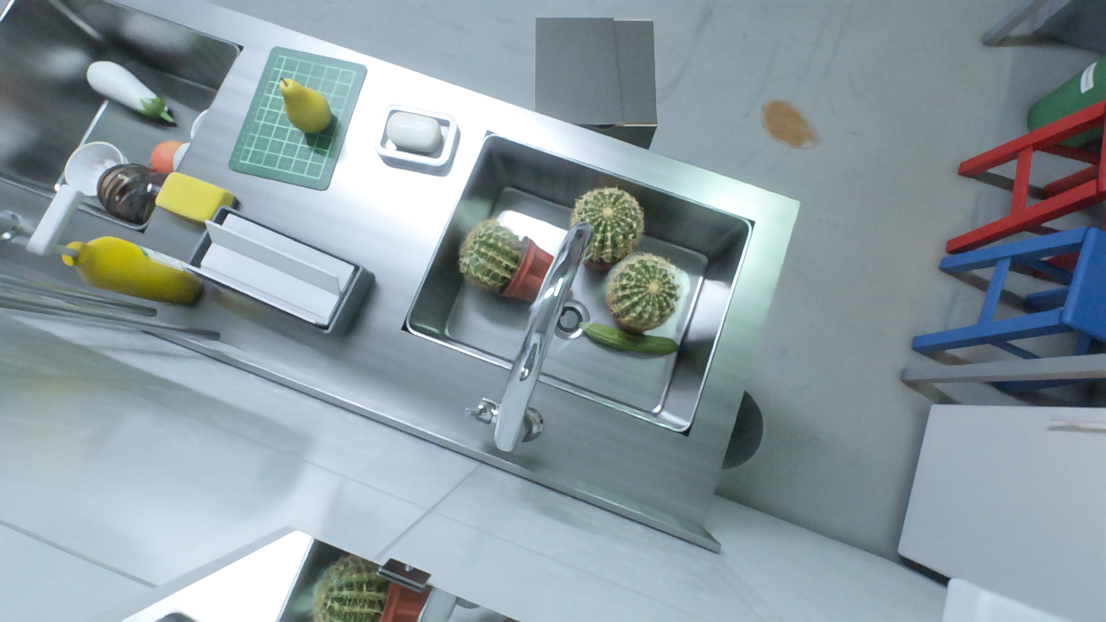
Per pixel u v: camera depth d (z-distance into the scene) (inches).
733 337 28.96
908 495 59.66
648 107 42.48
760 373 62.24
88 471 9.43
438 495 16.40
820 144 67.70
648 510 25.85
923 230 65.53
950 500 52.23
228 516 9.71
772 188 66.58
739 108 68.66
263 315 29.20
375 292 29.44
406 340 28.94
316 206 30.39
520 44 70.43
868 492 59.72
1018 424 47.75
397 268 29.70
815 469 60.20
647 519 24.21
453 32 70.77
